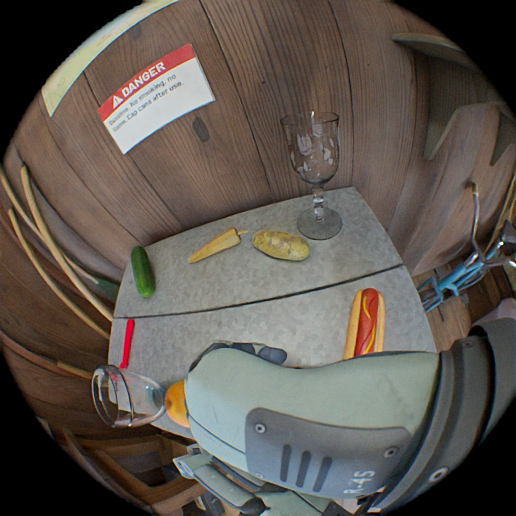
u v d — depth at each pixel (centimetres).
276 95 19.4
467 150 20.4
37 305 25.6
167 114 18.5
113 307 76.1
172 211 35.5
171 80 13.8
